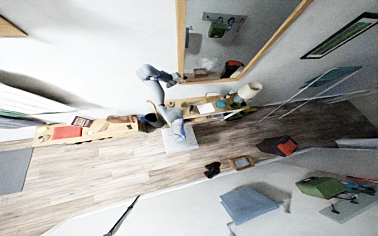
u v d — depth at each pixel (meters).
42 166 1.355
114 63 0.566
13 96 0.557
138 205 1.155
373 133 2.453
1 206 1.164
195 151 1.707
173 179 1.503
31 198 1.223
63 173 1.356
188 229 0.710
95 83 0.686
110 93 0.826
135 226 0.838
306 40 0.675
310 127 2.256
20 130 1.183
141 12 0.379
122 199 1.334
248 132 1.990
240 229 0.635
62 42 0.423
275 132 2.077
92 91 0.759
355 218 0.568
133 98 0.972
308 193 0.787
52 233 0.960
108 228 0.878
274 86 1.377
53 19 0.353
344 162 1.206
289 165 1.422
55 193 1.269
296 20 0.526
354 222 0.549
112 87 0.759
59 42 0.421
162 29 0.448
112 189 1.360
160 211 0.970
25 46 0.412
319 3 0.468
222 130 1.930
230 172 1.571
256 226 0.634
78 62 0.520
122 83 0.737
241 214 0.660
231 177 1.405
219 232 0.643
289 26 0.552
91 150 1.505
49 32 0.384
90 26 0.390
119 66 0.591
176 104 1.132
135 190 1.390
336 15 0.542
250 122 2.090
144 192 1.395
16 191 1.223
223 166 1.673
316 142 2.119
